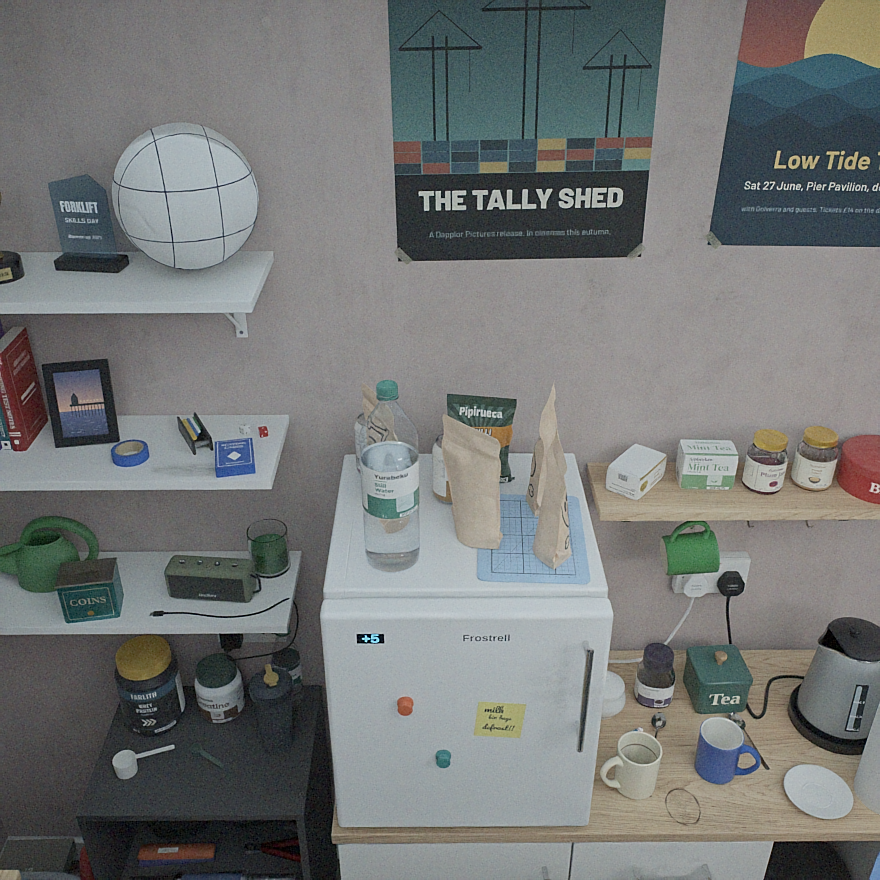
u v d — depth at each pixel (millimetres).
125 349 1699
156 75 1463
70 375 1633
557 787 1577
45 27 1427
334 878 2333
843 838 1656
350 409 1763
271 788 1854
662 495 1723
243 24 1426
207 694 1956
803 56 1450
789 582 1977
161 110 1489
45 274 1511
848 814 1680
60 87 1471
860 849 1992
